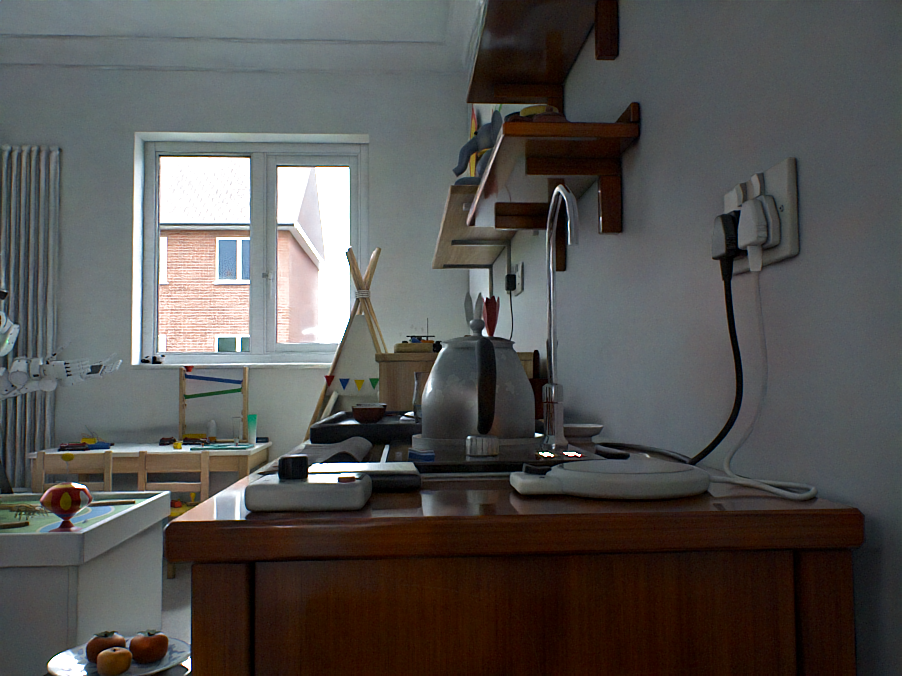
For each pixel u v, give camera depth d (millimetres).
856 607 629
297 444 4243
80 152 4253
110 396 4196
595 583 584
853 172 630
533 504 611
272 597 569
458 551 556
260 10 3902
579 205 1613
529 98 1764
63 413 4176
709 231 927
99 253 4231
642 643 584
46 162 4187
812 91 693
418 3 3843
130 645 1655
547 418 974
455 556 560
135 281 4276
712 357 920
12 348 4090
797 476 722
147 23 4032
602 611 583
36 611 2092
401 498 648
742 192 803
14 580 2093
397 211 4343
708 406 933
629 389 1261
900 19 570
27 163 4180
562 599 582
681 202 1020
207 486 3364
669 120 1065
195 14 3938
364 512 580
